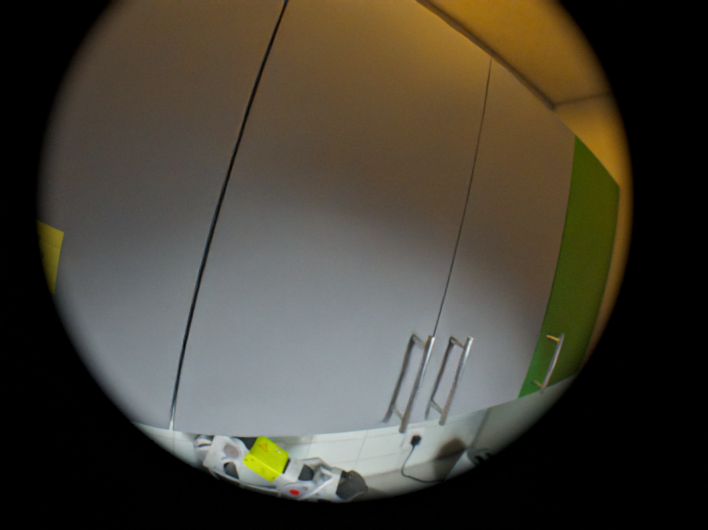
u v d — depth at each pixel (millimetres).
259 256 325
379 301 394
